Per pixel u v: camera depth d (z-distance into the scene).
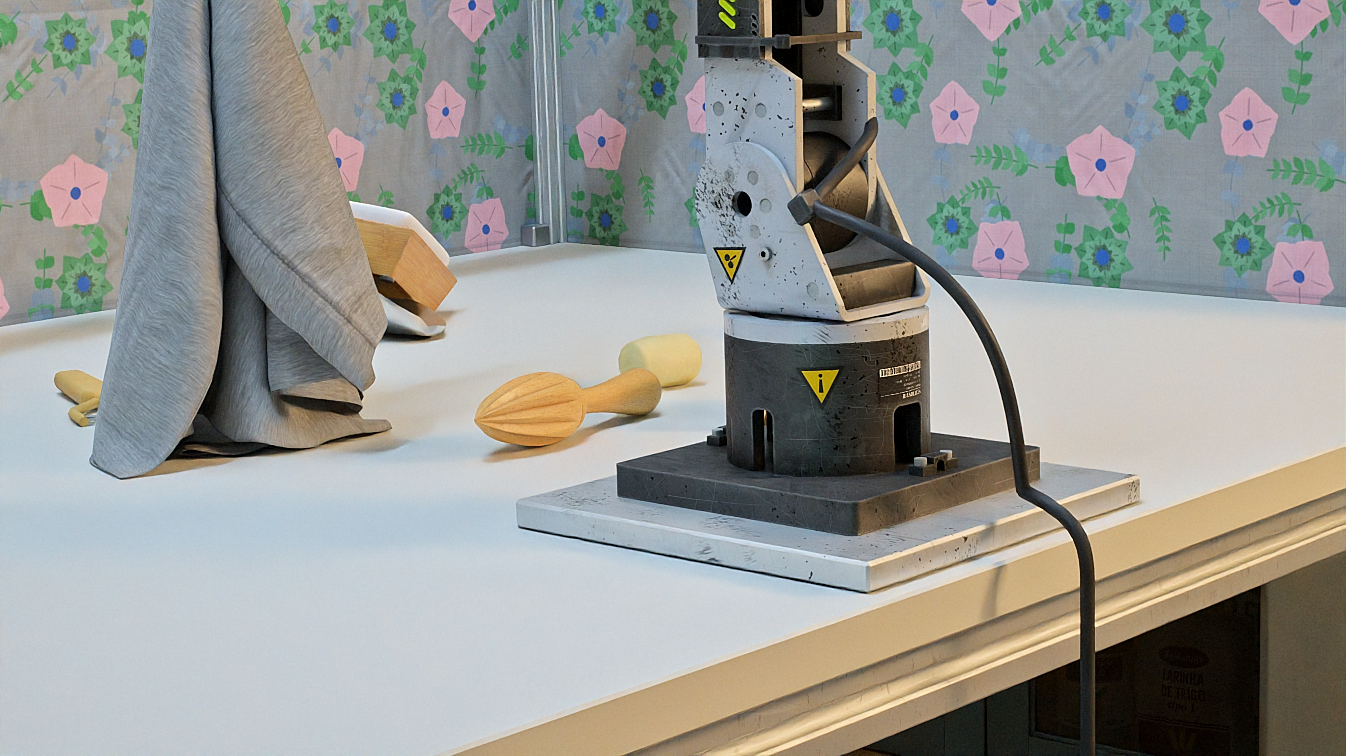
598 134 2.234
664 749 0.973
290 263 1.343
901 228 1.192
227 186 1.344
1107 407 1.447
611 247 2.233
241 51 1.336
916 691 1.093
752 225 1.166
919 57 1.993
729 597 1.064
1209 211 1.841
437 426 1.450
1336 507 1.352
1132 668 2.674
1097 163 1.898
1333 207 1.776
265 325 1.386
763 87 1.156
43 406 1.550
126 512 1.256
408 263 1.779
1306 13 1.768
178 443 1.393
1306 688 2.055
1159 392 1.487
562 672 0.965
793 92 1.145
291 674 0.972
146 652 1.008
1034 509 1.148
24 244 1.888
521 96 2.247
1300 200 1.792
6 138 1.868
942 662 1.116
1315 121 1.775
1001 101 1.947
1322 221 1.783
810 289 1.149
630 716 0.942
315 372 1.383
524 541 1.172
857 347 1.146
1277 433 1.362
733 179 1.170
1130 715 2.676
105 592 1.103
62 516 1.251
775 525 1.130
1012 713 2.635
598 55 2.220
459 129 2.197
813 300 1.149
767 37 1.149
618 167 2.224
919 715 1.092
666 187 2.190
